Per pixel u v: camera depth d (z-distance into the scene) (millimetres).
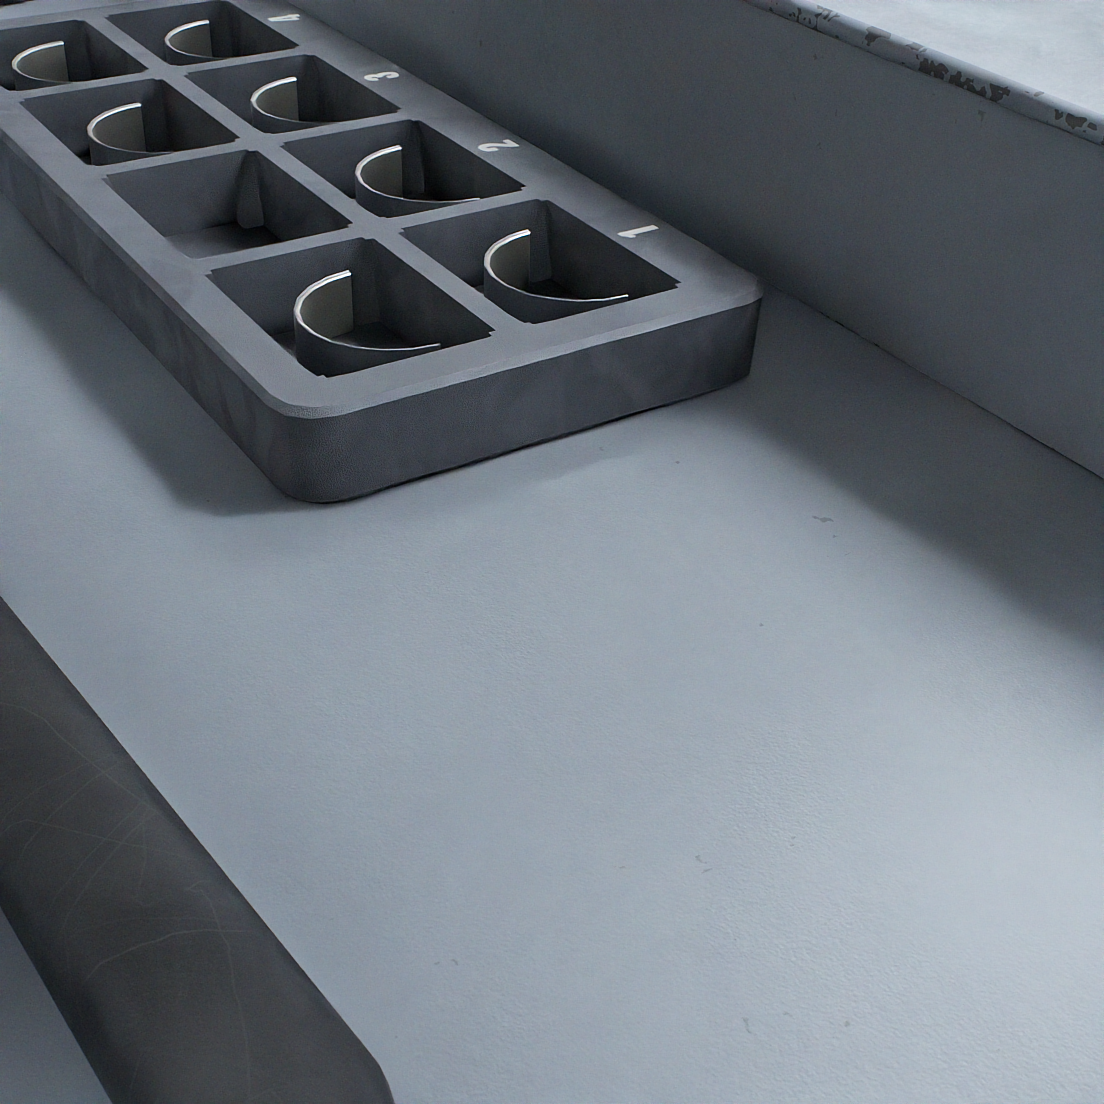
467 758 321
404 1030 266
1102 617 365
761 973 277
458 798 311
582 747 324
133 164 500
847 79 452
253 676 340
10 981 272
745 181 502
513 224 485
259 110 555
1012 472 416
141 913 250
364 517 392
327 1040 233
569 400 417
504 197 486
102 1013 239
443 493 401
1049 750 327
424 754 321
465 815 307
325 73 589
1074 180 395
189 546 379
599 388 420
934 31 2348
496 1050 263
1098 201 391
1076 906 292
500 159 512
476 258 483
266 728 327
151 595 363
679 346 428
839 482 410
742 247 513
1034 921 289
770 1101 256
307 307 439
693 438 427
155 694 335
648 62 527
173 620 356
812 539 388
